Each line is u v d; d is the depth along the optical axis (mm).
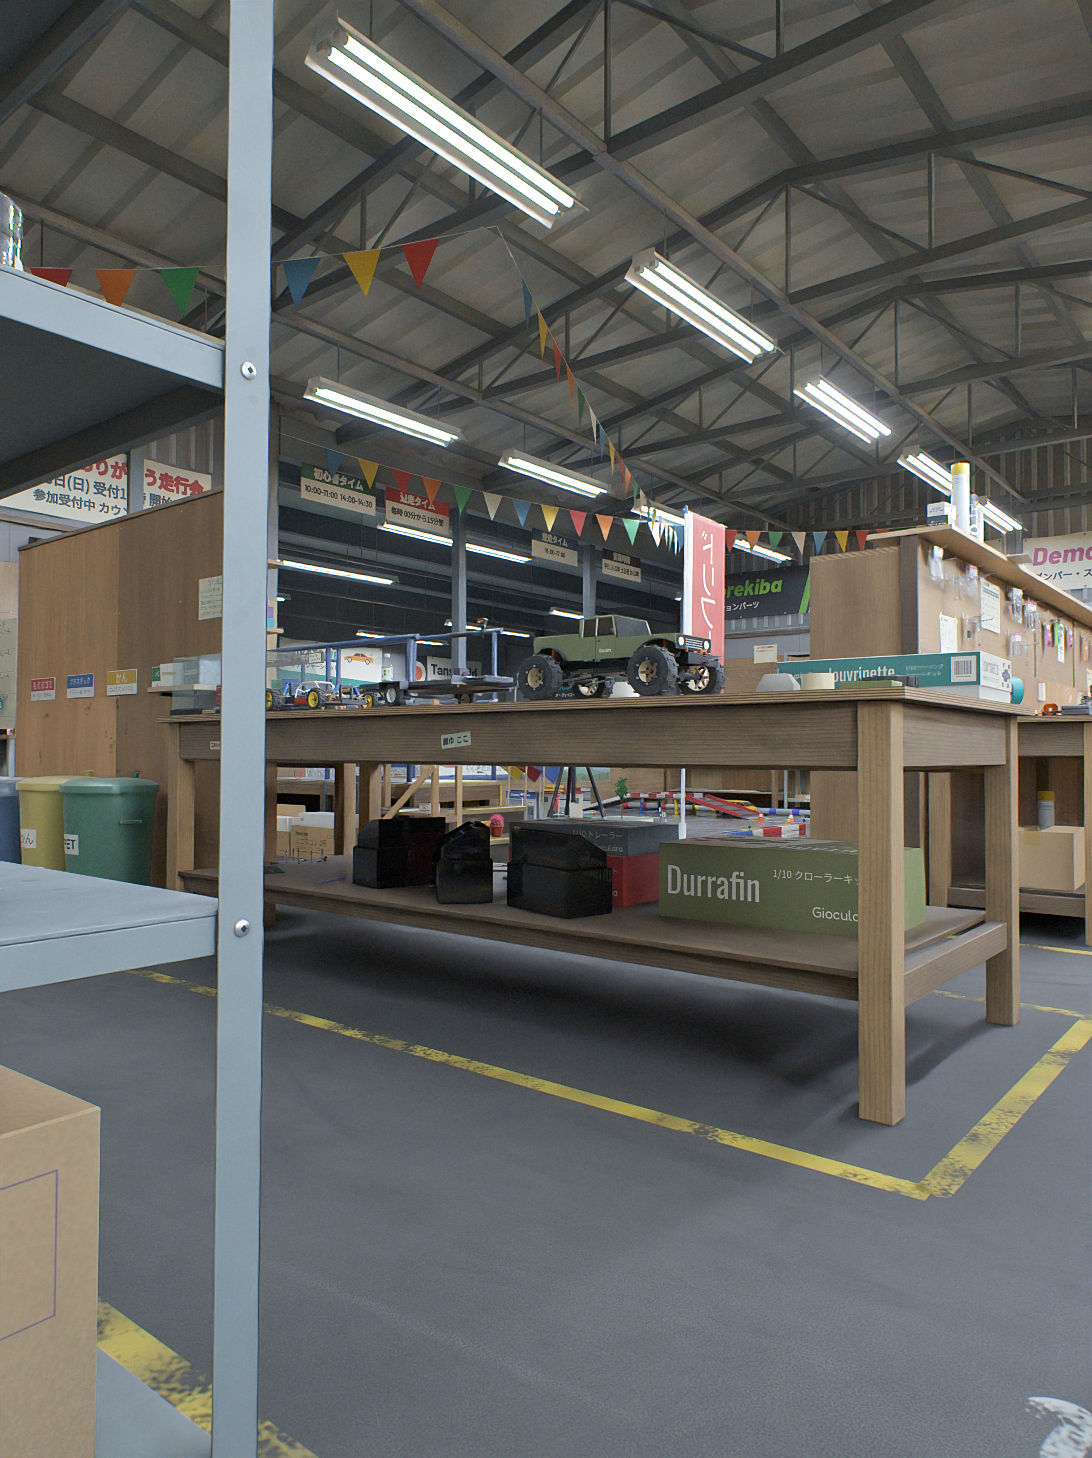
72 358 671
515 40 4677
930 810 3536
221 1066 644
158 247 5769
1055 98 4882
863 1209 1337
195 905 665
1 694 5705
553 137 5340
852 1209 1337
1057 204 5884
